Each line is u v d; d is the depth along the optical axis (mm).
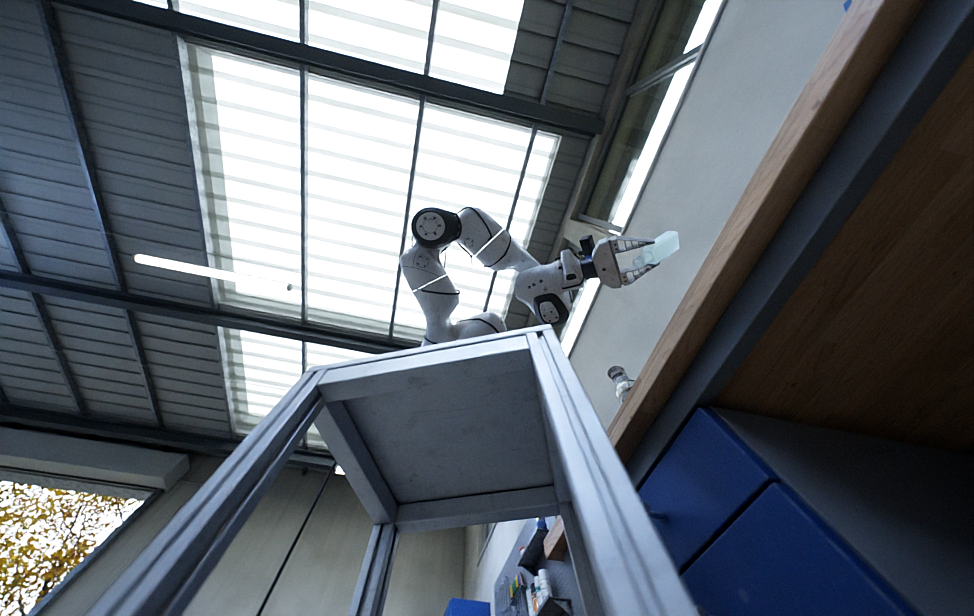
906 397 500
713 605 368
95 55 2862
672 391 501
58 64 2816
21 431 4531
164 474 4410
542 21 2713
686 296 465
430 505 577
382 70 2637
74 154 3221
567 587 1747
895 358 468
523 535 2524
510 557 2700
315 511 4696
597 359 2014
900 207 376
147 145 3175
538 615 1769
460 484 568
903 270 410
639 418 527
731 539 364
